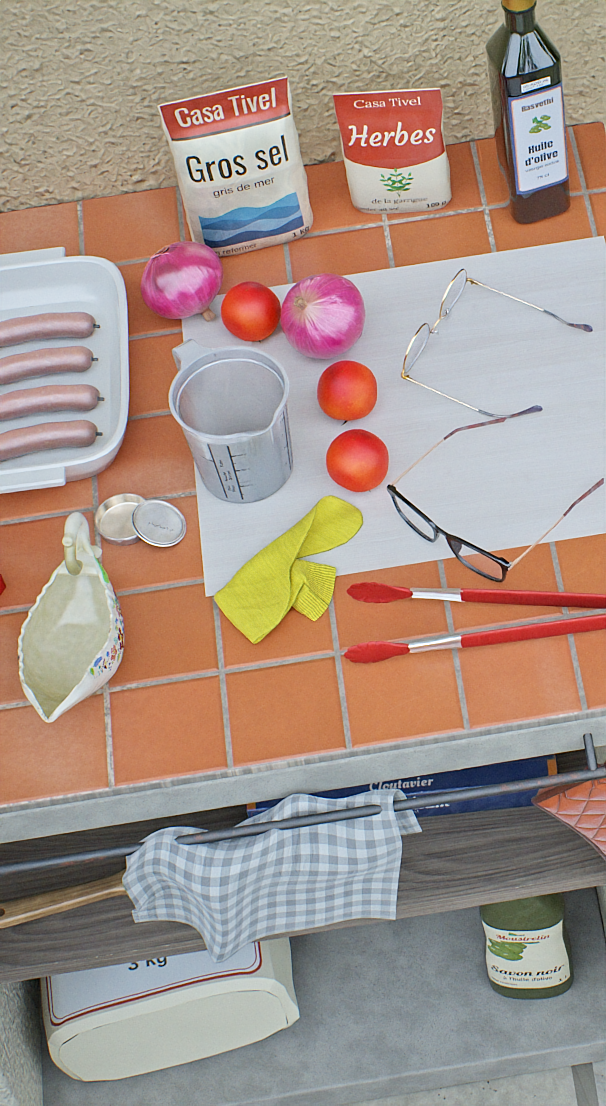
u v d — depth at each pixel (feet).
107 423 7.459
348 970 9.025
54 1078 8.825
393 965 9.028
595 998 8.901
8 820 6.726
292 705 6.820
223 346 7.648
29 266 7.714
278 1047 8.852
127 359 7.449
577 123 8.176
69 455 7.391
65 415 7.488
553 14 7.786
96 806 6.739
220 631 6.987
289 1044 8.857
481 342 7.598
